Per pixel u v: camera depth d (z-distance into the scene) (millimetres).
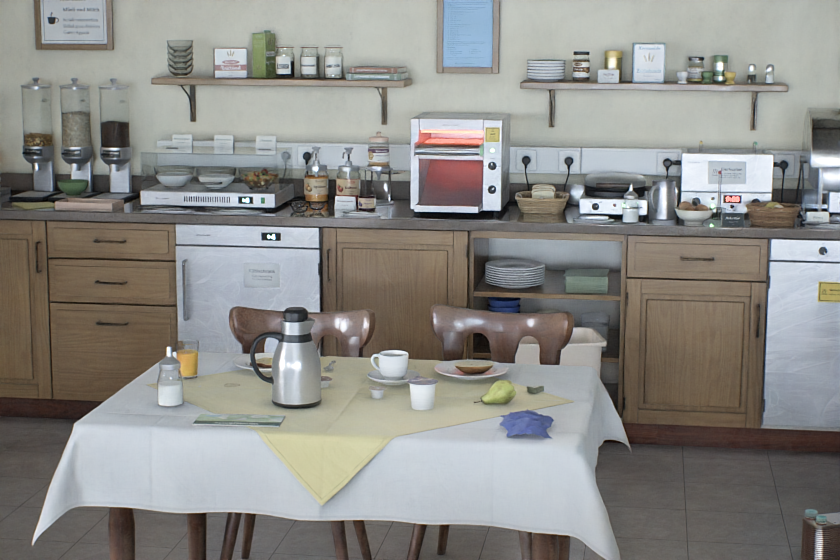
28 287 6630
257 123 7003
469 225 6289
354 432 3786
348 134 6952
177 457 3824
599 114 6780
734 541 5291
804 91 6640
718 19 6640
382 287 6409
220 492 3825
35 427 6653
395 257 6380
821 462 6194
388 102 6902
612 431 4522
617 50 6722
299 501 3791
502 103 6831
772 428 6298
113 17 7015
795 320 6165
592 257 6867
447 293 6378
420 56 6848
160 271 6529
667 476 6006
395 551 5184
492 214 6458
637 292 6261
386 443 3741
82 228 6548
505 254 6921
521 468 3704
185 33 6980
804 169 6633
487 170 6412
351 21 6865
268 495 3816
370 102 6914
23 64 7112
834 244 6094
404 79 6766
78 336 6630
